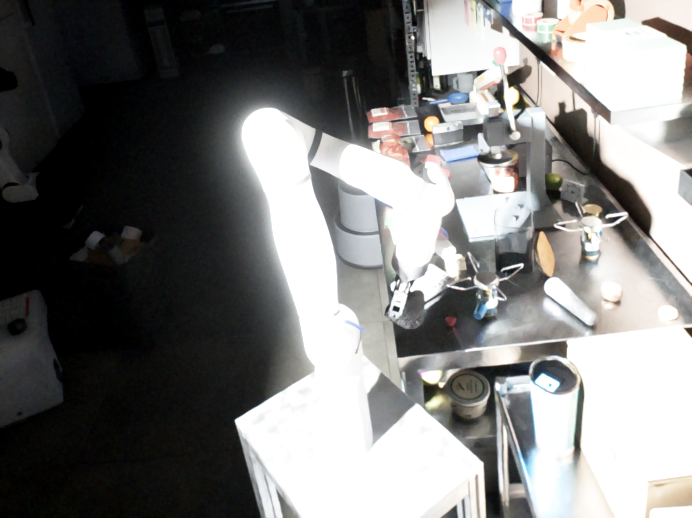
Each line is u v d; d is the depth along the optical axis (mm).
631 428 1001
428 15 2665
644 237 1642
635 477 957
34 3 5118
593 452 1129
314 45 7181
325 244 1062
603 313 1476
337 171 1067
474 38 2707
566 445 1170
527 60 2628
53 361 2620
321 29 6242
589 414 1120
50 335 3014
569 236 1771
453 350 1430
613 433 1019
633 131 1263
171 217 3924
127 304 2699
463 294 1602
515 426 1259
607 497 1089
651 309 1468
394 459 1239
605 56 1322
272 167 976
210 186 4248
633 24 1350
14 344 2443
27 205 3960
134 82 6744
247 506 2070
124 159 4860
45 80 5139
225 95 5959
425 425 1302
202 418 2432
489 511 1749
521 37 1776
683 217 1488
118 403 2558
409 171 1086
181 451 2303
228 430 2363
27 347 2444
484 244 1788
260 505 1473
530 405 1301
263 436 1329
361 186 1072
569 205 1916
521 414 1283
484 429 1628
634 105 1228
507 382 1350
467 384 1675
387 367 2550
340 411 1199
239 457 2248
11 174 3862
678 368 1097
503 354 1430
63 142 5366
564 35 1543
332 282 1085
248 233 3634
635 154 1705
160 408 2505
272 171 979
